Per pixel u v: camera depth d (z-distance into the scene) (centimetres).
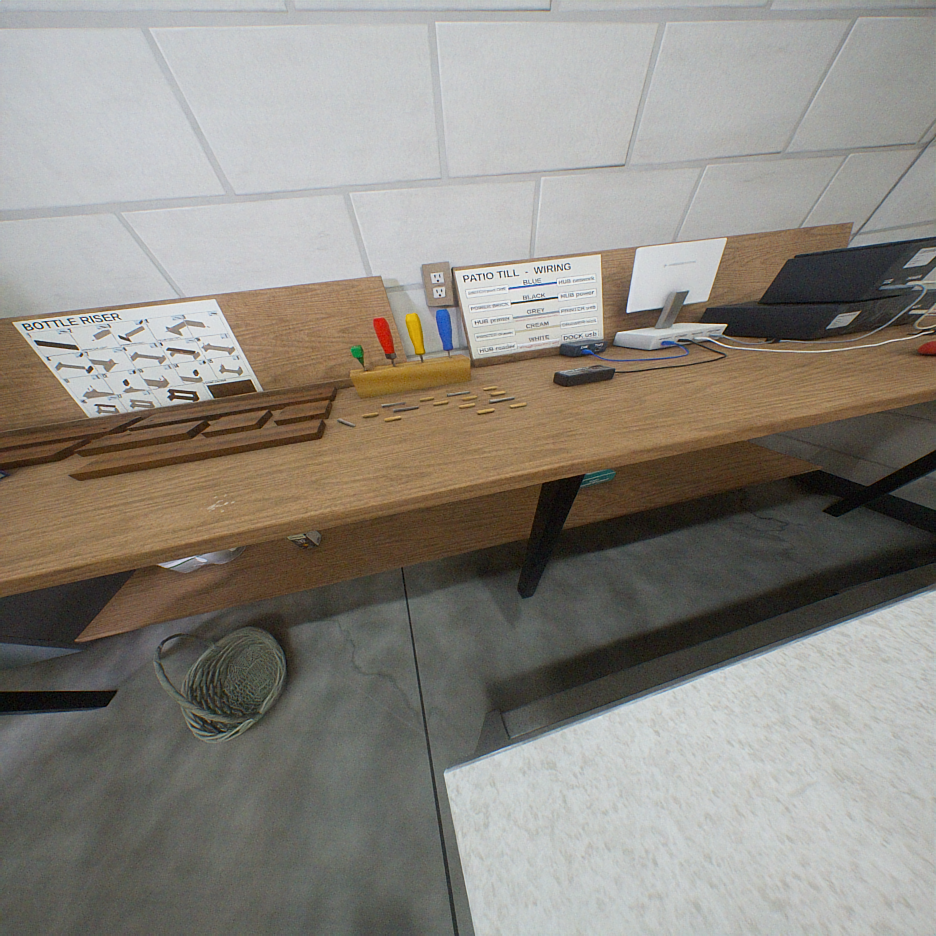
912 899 11.7
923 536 87.3
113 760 62.0
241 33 39.9
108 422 60.1
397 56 44.1
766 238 75.5
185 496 31.5
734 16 48.5
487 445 34.2
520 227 64.3
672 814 14.1
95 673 78.9
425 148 52.1
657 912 12.0
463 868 13.5
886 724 16.0
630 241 71.7
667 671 51.6
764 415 33.0
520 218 63.1
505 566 94.8
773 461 104.3
